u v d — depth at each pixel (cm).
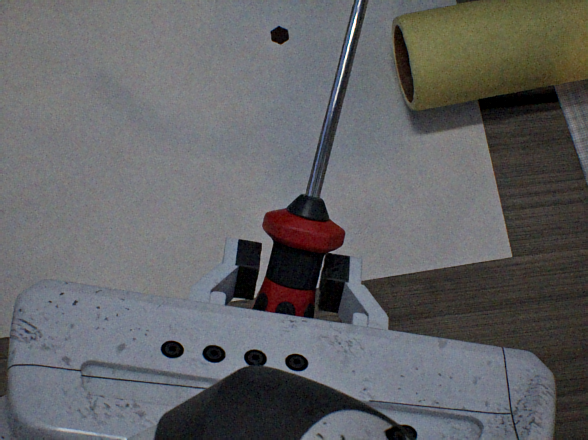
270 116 85.9
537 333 83.4
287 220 66.0
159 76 86.2
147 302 62.9
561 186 85.7
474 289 83.9
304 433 39.4
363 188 85.1
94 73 86.1
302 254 66.3
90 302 62.5
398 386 61.8
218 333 62.3
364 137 85.9
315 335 63.0
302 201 66.4
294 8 87.7
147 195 84.4
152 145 85.1
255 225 84.2
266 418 39.5
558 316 83.7
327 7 87.8
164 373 60.7
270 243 84.0
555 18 82.9
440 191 85.2
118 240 83.6
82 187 84.3
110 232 83.7
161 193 84.4
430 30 82.5
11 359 60.1
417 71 82.1
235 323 62.8
